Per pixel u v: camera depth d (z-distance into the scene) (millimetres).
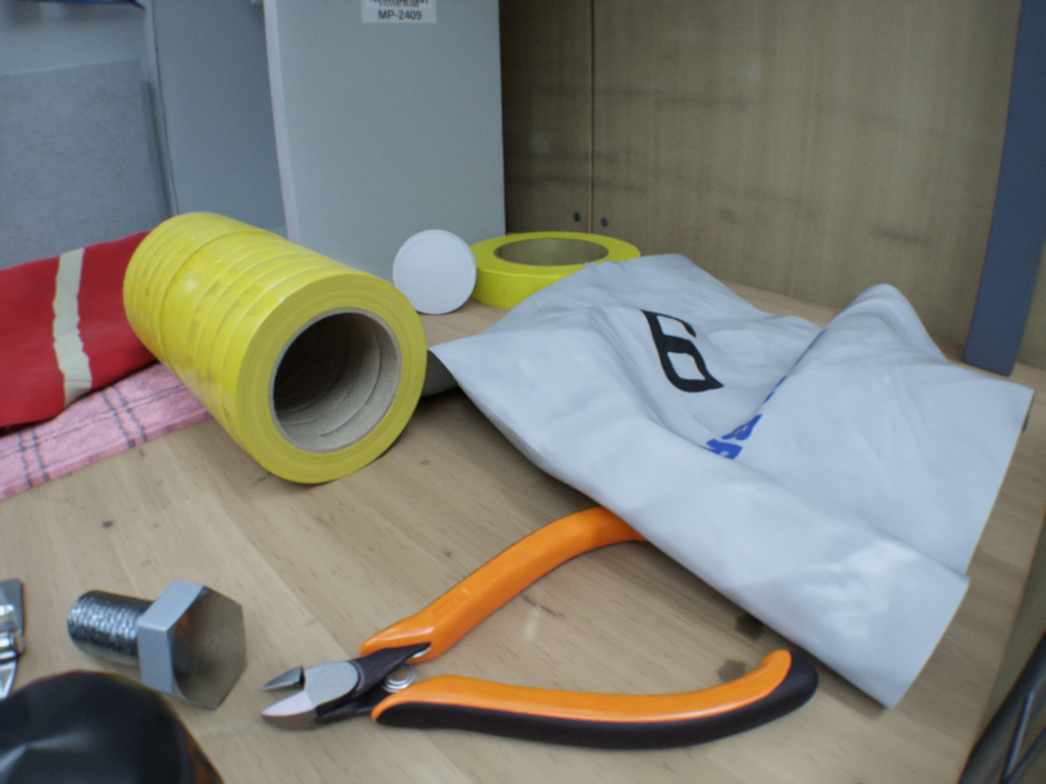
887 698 134
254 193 648
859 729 136
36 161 439
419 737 142
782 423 238
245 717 145
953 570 145
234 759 134
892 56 339
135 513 221
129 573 191
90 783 51
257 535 211
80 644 149
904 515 202
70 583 185
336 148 395
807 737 136
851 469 218
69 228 483
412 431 274
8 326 312
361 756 137
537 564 186
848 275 414
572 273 398
